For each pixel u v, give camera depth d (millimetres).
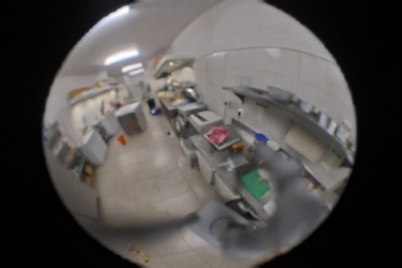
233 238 96
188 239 566
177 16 497
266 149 292
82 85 1096
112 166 1545
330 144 208
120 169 1519
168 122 3189
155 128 2900
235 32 495
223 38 672
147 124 2990
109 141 2365
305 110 316
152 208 961
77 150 900
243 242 68
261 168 669
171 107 1944
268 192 471
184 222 134
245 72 773
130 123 2320
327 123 167
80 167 765
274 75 525
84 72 847
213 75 1230
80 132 1226
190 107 1659
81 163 857
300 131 450
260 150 339
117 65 2229
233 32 511
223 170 705
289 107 382
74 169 554
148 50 1994
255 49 505
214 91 1385
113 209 711
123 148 2101
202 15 506
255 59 584
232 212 390
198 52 1205
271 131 793
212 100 1532
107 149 2025
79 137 1151
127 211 791
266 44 373
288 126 601
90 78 1474
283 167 137
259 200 438
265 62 521
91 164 1296
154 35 1068
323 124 199
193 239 569
